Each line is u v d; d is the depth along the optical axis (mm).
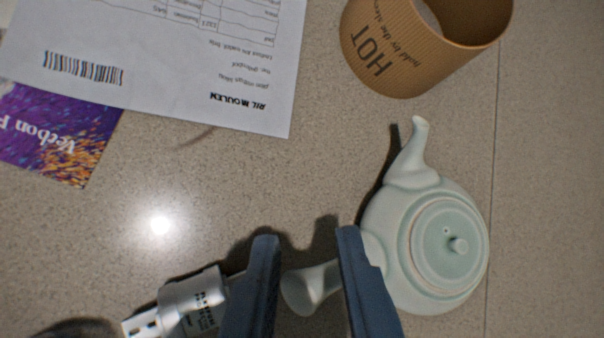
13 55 157
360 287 113
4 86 164
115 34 179
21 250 158
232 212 187
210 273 160
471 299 221
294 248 194
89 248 166
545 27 271
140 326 153
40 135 166
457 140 234
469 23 214
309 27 213
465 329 217
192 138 186
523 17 265
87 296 163
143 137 179
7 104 163
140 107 179
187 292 154
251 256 144
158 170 179
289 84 204
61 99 170
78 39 174
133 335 152
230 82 194
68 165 167
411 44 174
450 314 216
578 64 276
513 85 254
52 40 168
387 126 220
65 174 166
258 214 190
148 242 173
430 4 238
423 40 168
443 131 232
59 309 160
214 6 197
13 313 155
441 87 236
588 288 250
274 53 204
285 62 205
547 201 249
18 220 159
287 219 195
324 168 205
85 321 162
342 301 197
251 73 198
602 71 283
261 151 195
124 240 170
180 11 190
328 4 219
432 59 177
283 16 209
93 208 168
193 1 193
